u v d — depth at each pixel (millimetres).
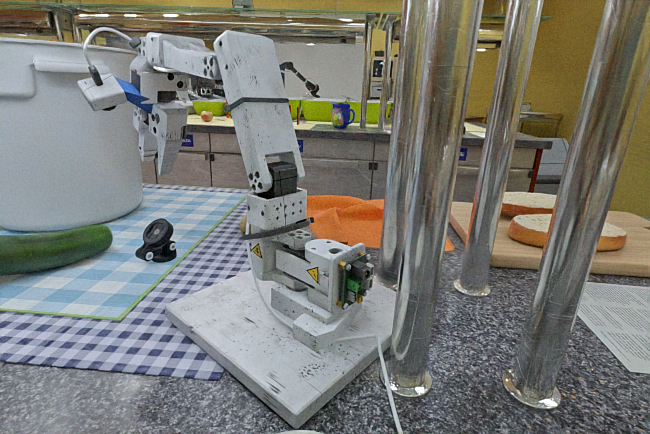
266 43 343
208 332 324
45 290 405
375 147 1830
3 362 304
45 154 509
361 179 1875
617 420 272
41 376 291
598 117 218
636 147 2703
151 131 463
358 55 4664
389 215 413
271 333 326
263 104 333
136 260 480
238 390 285
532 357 275
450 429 259
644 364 330
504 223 620
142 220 619
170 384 288
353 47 4640
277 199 333
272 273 364
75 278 431
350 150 1844
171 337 340
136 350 321
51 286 413
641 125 2669
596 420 271
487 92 5408
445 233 250
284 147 345
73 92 505
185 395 279
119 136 578
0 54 450
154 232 474
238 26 1746
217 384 290
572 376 313
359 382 298
